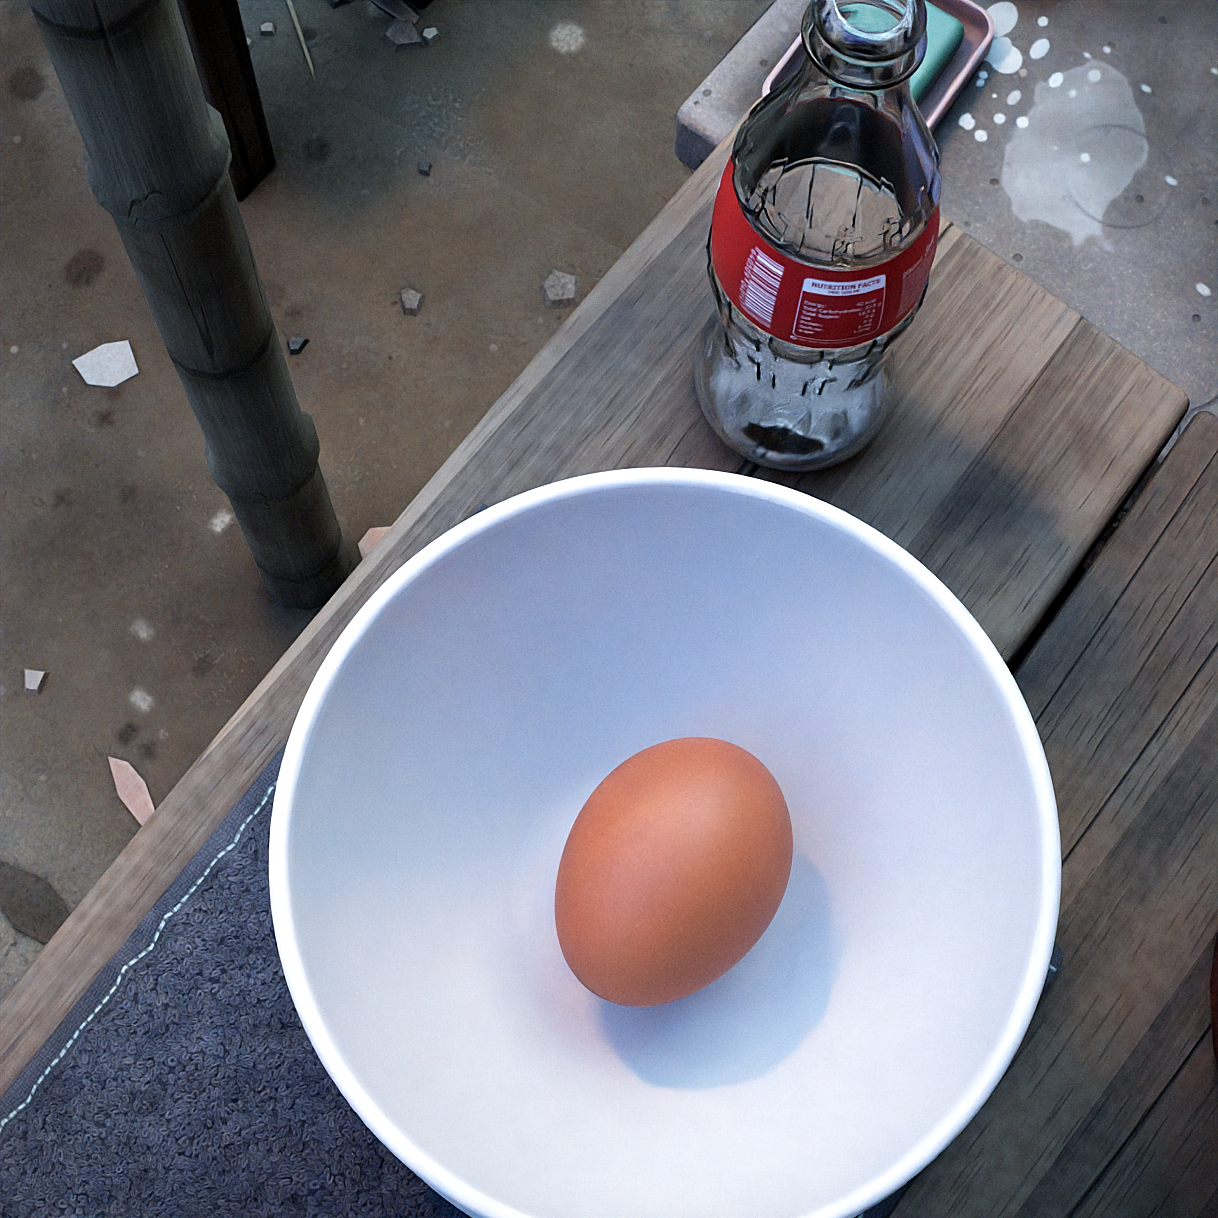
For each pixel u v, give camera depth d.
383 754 0.425
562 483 0.418
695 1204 0.394
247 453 1.133
